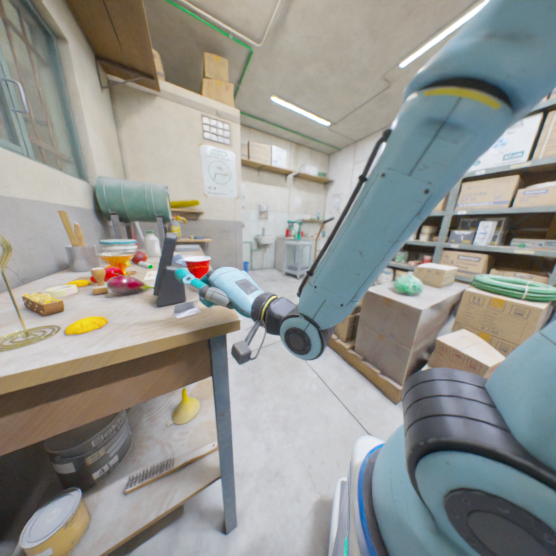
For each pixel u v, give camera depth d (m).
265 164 3.490
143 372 0.344
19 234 0.578
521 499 0.127
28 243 0.607
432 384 0.213
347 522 0.285
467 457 0.146
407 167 0.150
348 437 0.888
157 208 1.175
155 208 1.170
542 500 0.122
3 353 0.272
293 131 3.568
